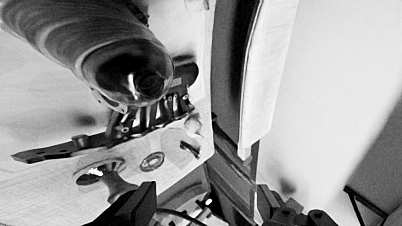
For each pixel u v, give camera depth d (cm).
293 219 12.4
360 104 54.3
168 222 60.7
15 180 31.1
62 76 27.4
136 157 42.7
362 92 52.7
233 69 71.1
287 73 60.4
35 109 27.7
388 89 49.5
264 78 49.2
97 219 8.6
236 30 63.1
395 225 51.2
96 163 36.3
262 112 56.7
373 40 46.4
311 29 51.6
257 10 37.3
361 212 71.7
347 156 63.3
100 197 41.0
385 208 65.9
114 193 34.8
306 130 66.2
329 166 68.4
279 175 84.5
